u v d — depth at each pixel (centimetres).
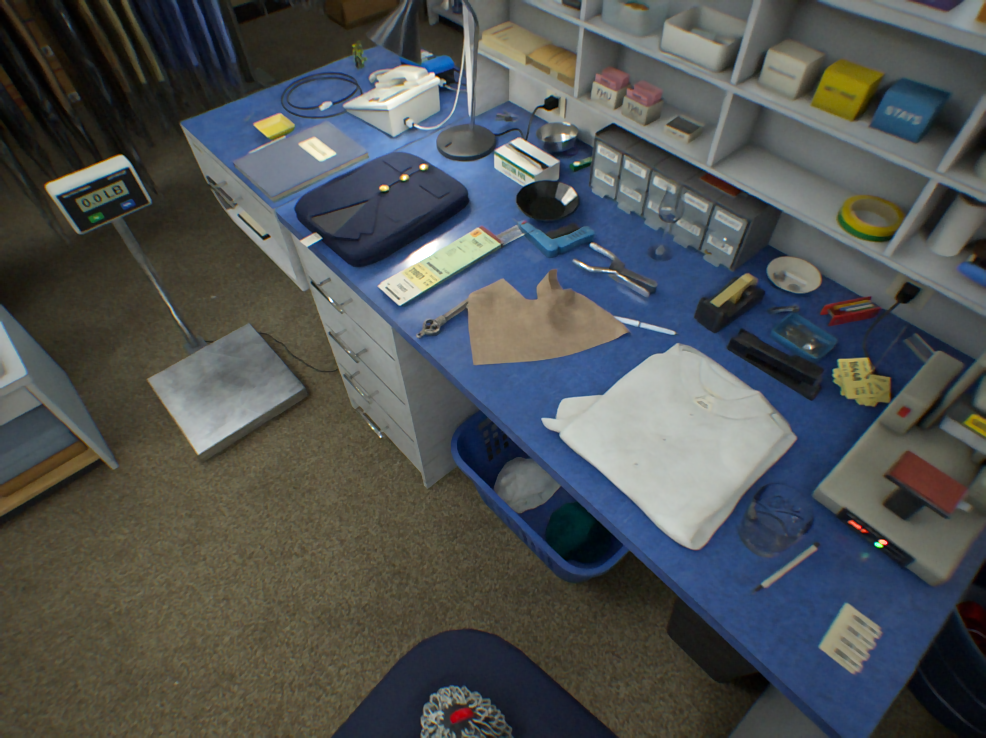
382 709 90.6
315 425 211.6
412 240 138.6
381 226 136.7
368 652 166.0
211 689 161.1
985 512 91.4
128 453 206.1
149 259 266.3
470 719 74.4
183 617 172.6
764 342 114.4
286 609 173.5
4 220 284.9
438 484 196.8
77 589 178.1
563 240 135.5
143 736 154.8
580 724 89.1
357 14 399.3
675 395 110.1
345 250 133.0
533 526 187.0
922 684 150.3
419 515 190.3
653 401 109.2
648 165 133.2
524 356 118.1
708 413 108.0
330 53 382.1
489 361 117.5
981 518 91.6
